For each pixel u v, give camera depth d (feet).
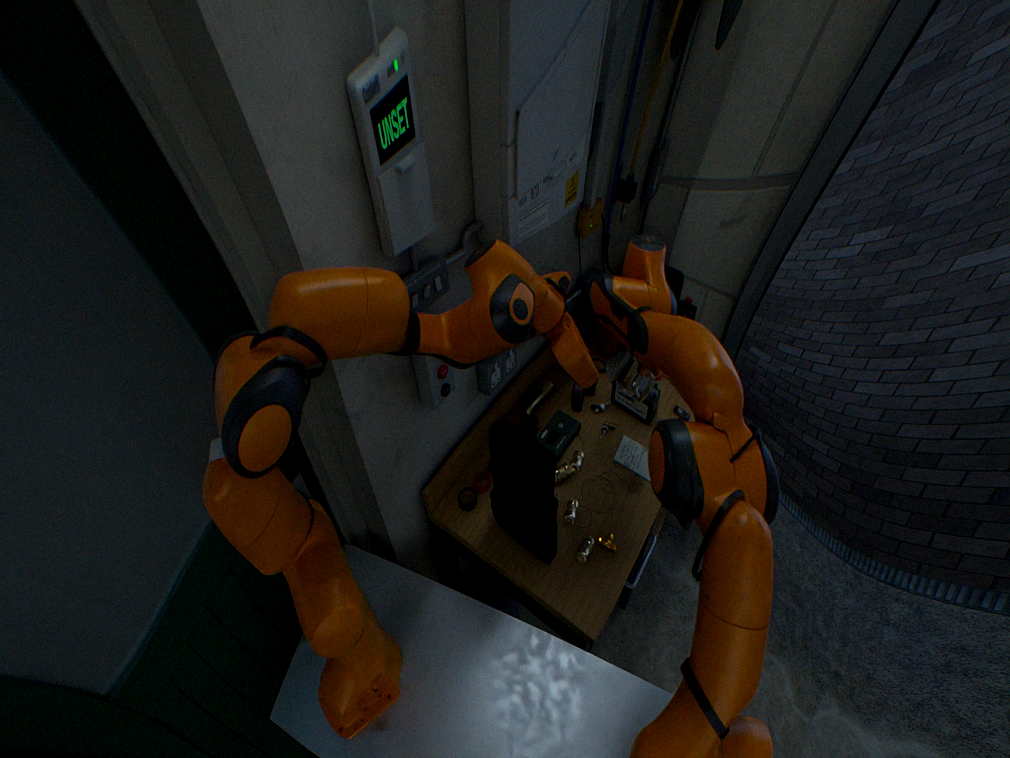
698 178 4.139
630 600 6.361
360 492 3.385
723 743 1.681
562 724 3.068
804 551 6.450
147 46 1.373
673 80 3.805
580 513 3.753
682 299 4.642
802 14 3.602
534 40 1.840
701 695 1.576
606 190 3.485
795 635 5.947
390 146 1.601
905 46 3.503
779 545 6.516
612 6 2.509
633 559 3.579
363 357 2.375
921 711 5.343
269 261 1.711
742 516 1.314
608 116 3.040
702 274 4.609
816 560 6.372
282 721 3.228
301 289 1.104
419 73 1.690
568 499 3.808
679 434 1.466
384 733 3.143
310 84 1.407
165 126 1.455
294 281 1.097
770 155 3.866
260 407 1.120
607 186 3.468
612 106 3.040
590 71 2.239
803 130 3.755
